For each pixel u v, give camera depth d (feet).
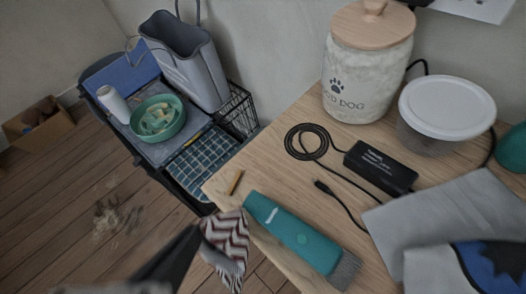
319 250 1.058
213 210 4.180
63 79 6.188
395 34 1.054
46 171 5.478
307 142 1.471
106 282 3.982
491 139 1.301
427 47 1.371
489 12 1.005
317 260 1.050
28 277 4.236
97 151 5.555
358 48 1.080
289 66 2.385
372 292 1.028
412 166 1.290
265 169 1.419
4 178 5.567
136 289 0.428
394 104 1.518
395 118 1.463
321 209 1.246
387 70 1.134
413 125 1.161
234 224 0.926
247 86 3.346
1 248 4.621
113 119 3.377
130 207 4.651
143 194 4.759
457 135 1.075
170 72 3.102
